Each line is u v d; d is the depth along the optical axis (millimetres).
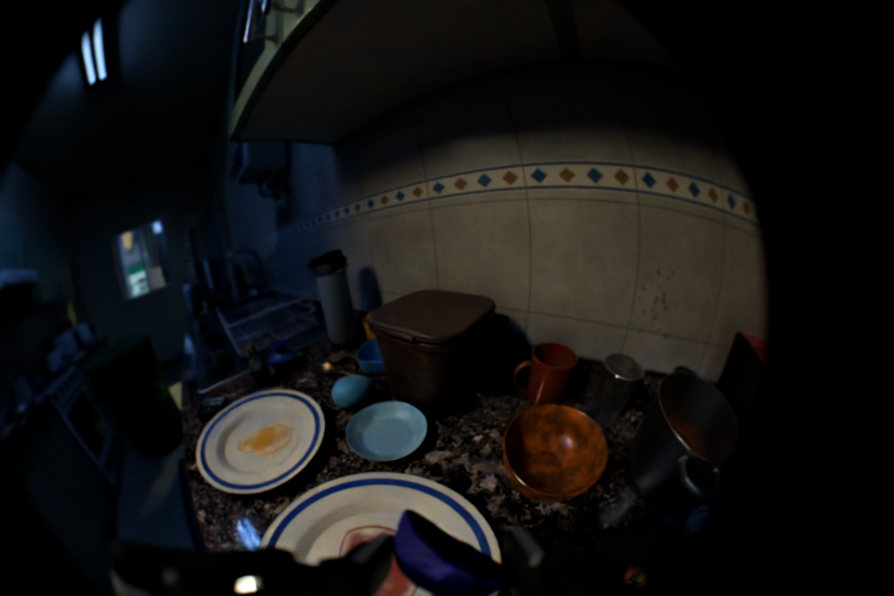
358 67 231
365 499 201
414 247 504
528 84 193
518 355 393
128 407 849
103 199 1388
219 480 211
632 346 213
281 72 205
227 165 1533
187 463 244
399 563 50
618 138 133
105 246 1596
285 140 464
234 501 197
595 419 210
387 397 396
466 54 186
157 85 604
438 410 313
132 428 857
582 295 275
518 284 360
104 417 849
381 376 462
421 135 381
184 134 1499
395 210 504
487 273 399
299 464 251
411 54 201
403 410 341
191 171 2333
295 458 264
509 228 339
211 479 209
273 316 923
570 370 242
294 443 305
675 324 137
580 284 273
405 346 302
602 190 195
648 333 185
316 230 767
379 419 341
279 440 311
